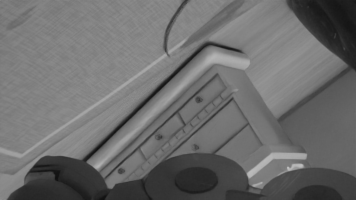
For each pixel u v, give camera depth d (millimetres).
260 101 344
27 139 322
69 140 347
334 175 136
